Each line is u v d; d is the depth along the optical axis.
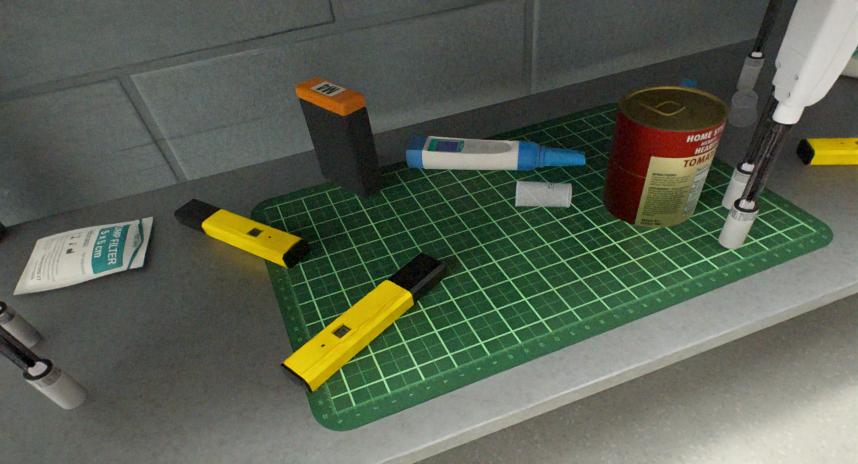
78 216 0.579
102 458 0.364
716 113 0.430
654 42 0.757
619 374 0.381
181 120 0.601
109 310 0.469
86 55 0.526
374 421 0.368
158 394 0.399
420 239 0.501
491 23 0.651
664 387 0.705
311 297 0.457
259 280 0.481
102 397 0.401
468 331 0.416
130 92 0.565
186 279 0.490
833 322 0.758
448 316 0.429
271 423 0.373
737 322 0.404
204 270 0.498
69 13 0.498
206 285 0.482
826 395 0.677
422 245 0.495
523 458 0.650
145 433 0.376
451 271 0.466
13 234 0.564
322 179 0.593
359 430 0.364
